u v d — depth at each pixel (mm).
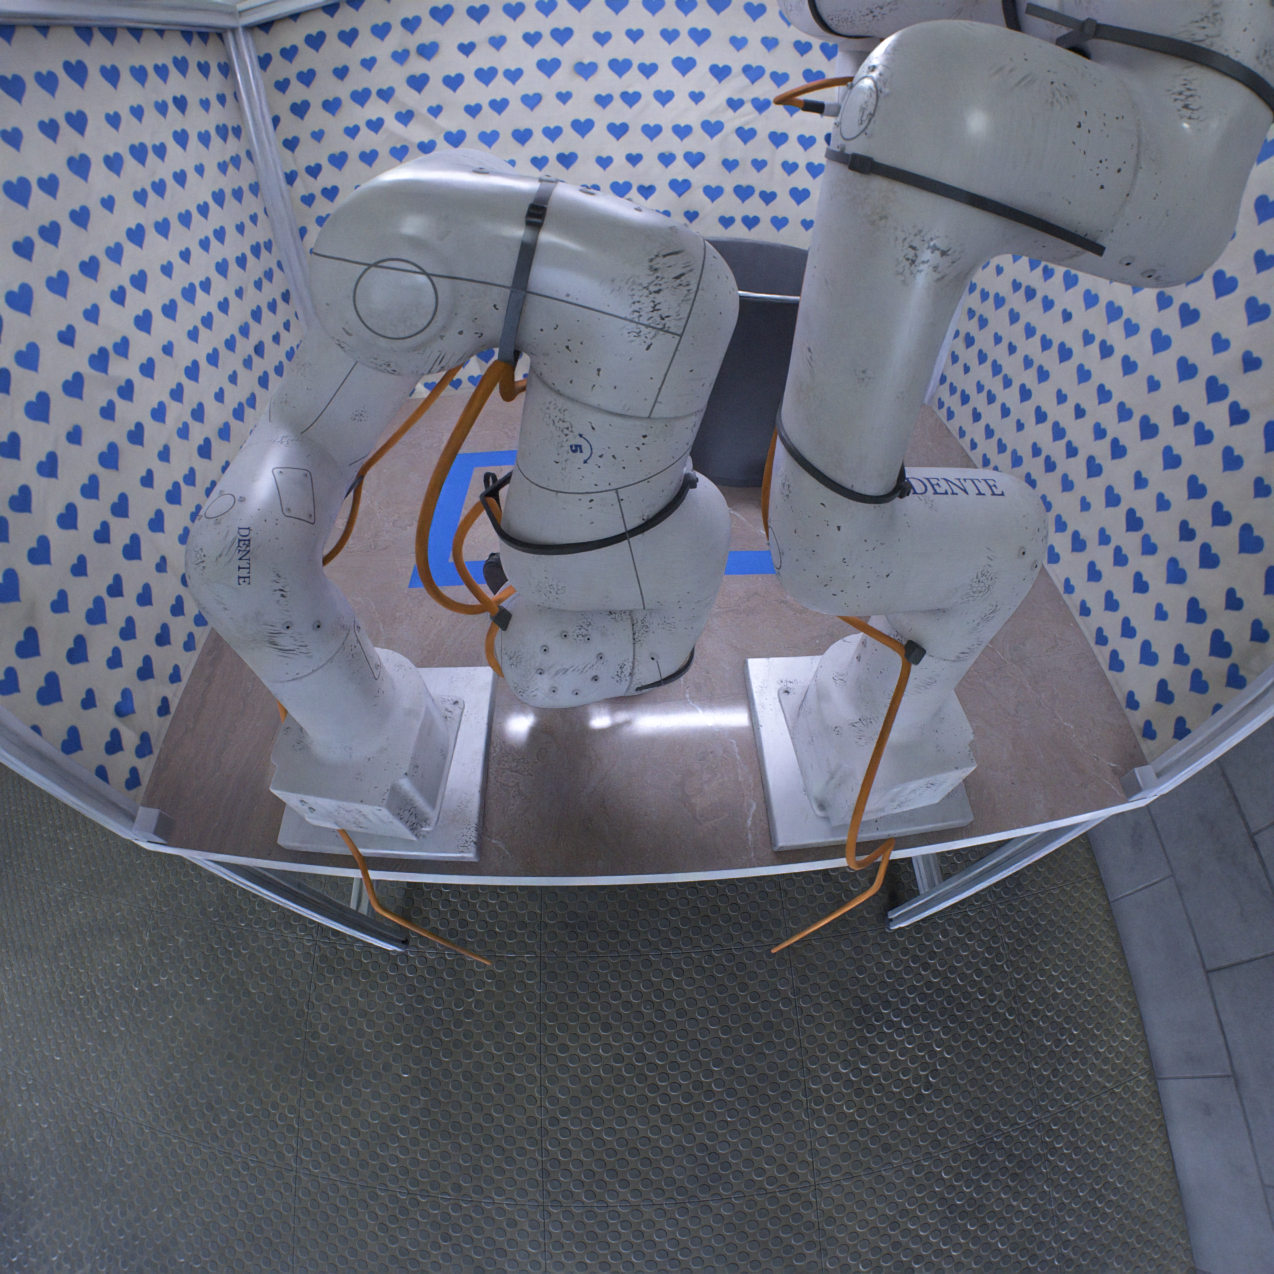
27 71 191
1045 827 457
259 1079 792
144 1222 546
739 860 437
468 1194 708
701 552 283
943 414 880
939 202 123
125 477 426
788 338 554
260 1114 747
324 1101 788
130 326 397
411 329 164
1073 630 590
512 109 554
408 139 567
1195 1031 679
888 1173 722
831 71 514
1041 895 1048
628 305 171
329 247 142
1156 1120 679
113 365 385
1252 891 635
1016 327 643
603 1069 878
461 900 1078
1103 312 476
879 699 382
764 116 572
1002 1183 672
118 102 287
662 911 1077
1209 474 378
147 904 985
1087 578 576
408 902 1068
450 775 461
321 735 366
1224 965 658
